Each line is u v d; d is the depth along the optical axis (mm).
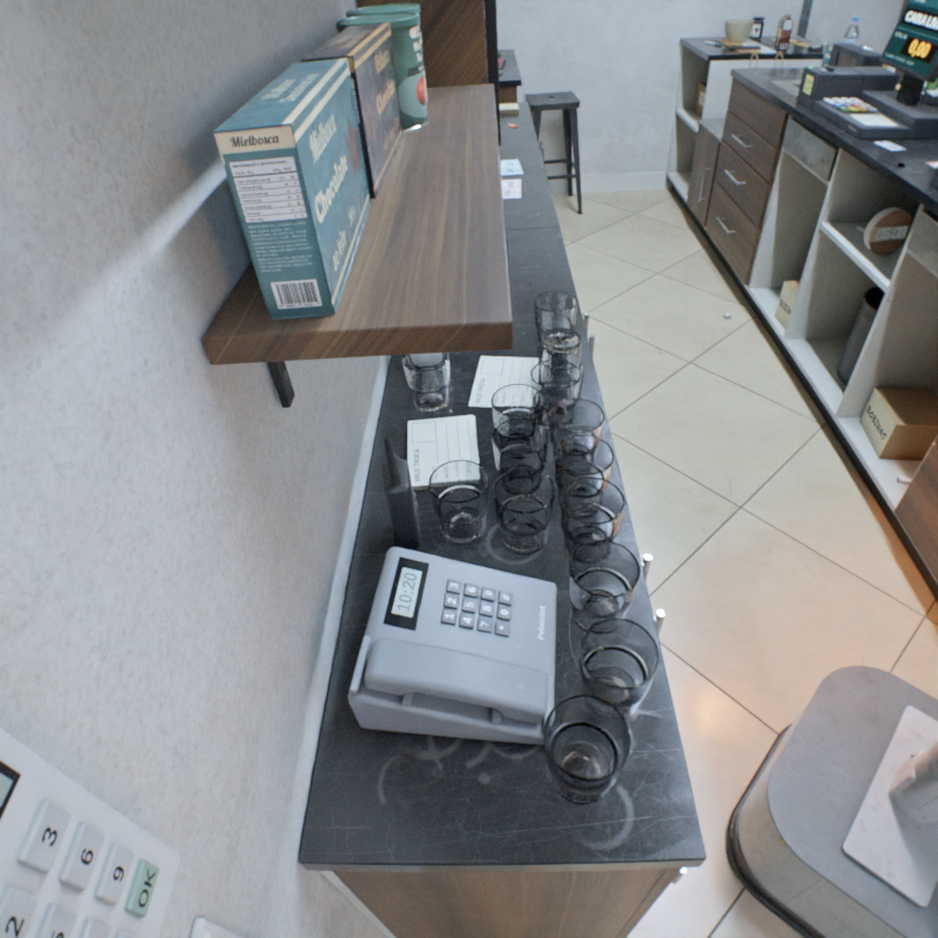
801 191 2499
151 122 352
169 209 374
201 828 380
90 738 282
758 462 2141
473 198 560
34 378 257
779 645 1623
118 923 255
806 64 3081
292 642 569
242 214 365
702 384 2492
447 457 908
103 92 305
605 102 3769
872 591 1723
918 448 1894
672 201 3964
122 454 320
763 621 1681
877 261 1910
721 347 2680
